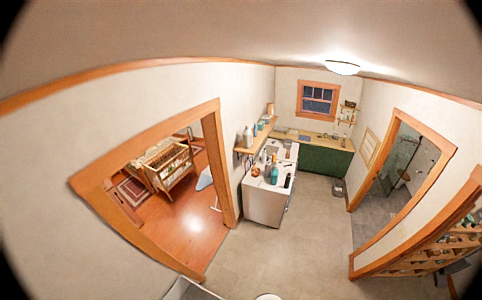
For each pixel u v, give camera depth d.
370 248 1.106
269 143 2.783
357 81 2.311
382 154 1.484
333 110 2.868
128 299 0.415
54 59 0.097
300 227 2.138
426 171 1.678
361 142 2.219
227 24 0.277
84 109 0.315
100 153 0.410
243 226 2.254
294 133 3.292
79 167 0.320
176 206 2.604
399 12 0.075
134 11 0.115
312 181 3.102
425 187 0.590
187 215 2.432
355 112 2.653
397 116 1.139
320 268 1.445
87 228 0.326
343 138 2.795
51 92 0.175
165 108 0.719
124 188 2.910
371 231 1.718
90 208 0.356
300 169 3.458
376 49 0.289
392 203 2.067
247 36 0.415
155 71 0.590
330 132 3.166
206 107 1.040
